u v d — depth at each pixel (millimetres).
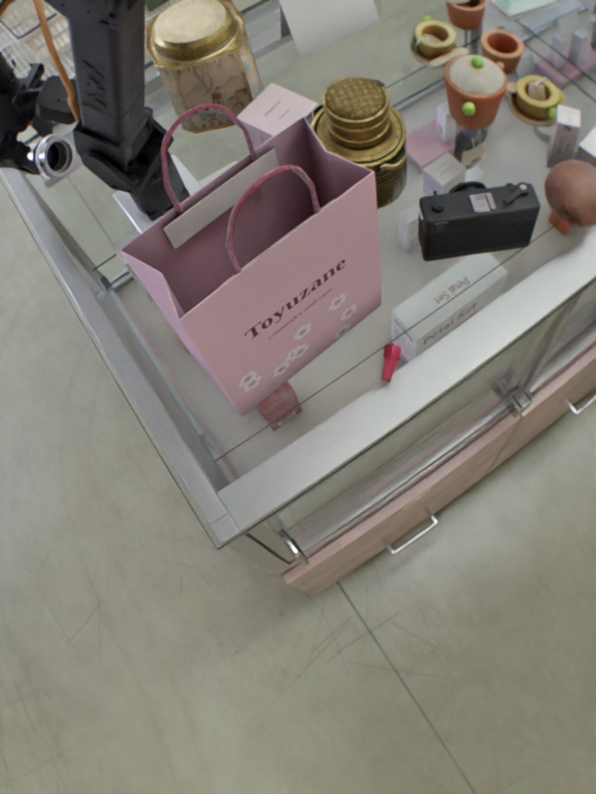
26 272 1969
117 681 1508
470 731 1267
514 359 859
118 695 1496
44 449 1758
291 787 1325
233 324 517
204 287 607
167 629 1522
